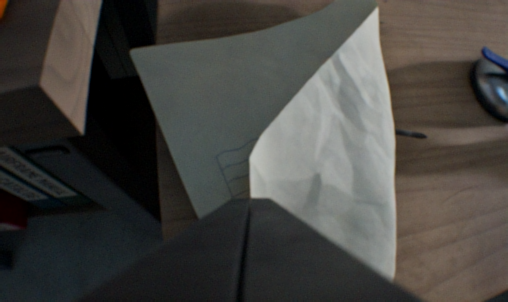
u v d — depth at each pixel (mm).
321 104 159
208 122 185
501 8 336
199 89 190
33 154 199
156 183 577
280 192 149
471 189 226
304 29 263
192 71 198
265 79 208
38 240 935
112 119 587
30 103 91
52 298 871
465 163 234
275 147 144
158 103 181
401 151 230
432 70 268
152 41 601
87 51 128
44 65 88
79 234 969
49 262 914
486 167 236
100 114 518
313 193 156
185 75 194
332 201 160
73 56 112
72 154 217
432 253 203
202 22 254
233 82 197
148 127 618
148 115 627
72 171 246
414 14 295
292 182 151
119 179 312
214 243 53
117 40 688
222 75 199
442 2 314
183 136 180
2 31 91
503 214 221
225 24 256
